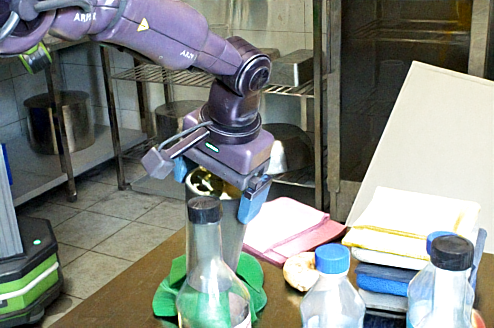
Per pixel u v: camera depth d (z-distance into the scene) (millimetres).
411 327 676
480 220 1729
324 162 3301
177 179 801
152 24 528
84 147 3486
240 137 699
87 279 2548
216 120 699
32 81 3797
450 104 1908
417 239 873
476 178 1771
